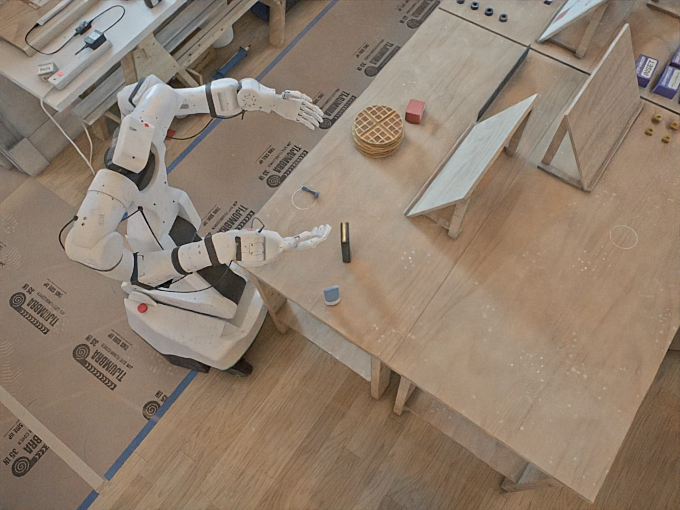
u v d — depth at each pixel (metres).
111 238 1.303
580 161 1.711
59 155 3.029
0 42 2.304
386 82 2.034
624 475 2.214
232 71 3.239
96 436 2.371
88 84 2.214
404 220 1.781
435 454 2.279
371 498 2.219
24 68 2.234
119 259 1.358
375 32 3.322
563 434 1.479
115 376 2.481
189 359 2.306
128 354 2.522
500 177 1.835
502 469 1.983
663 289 1.642
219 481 2.271
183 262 1.502
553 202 1.786
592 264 1.687
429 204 1.673
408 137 1.922
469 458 2.267
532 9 2.161
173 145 3.024
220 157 2.975
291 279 1.709
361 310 1.655
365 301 1.667
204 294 2.073
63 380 2.483
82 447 2.354
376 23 3.354
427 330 1.620
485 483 2.224
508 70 2.033
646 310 1.617
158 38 2.915
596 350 1.572
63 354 2.536
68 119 2.973
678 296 1.631
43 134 2.890
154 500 2.251
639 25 2.100
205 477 2.280
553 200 1.789
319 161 1.895
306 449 2.310
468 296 1.660
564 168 1.839
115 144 1.310
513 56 2.061
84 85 2.200
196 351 2.134
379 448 2.299
